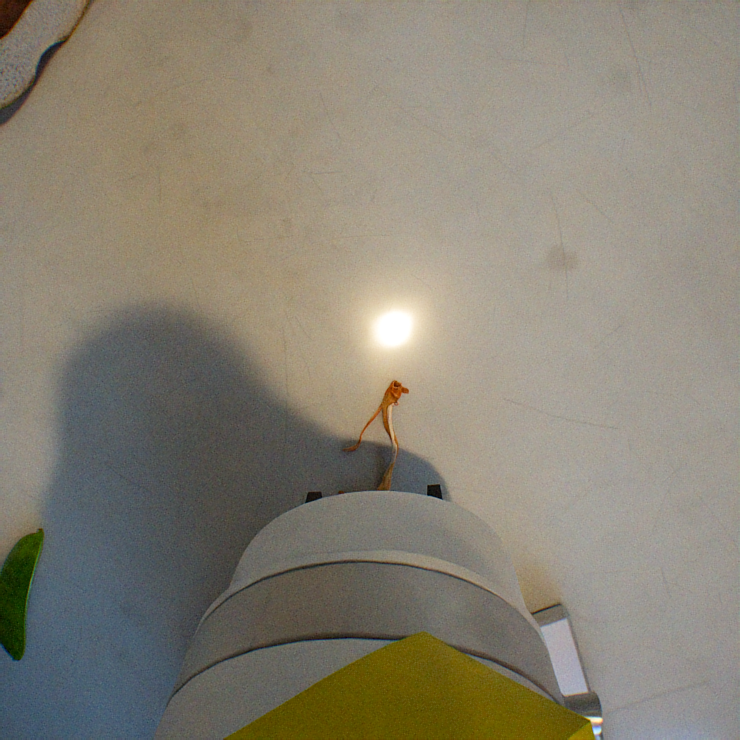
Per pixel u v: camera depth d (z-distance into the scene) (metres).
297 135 0.238
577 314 0.230
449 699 0.068
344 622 0.086
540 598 0.235
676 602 0.229
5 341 0.252
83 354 0.248
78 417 0.250
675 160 0.225
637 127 0.226
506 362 0.233
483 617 0.094
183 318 0.244
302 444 0.241
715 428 0.226
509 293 0.233
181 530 0.247
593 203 0.229
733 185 0.223
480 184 0.232
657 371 0.228
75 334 0.249
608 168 0.228
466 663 0.077
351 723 0.065
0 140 0.250
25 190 0.249
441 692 0.070
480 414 0.235
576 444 0.232
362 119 0.235
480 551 0.135
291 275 0.240
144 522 0.248
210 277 0.242
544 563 0.234
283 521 0.150
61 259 0.248
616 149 0.227
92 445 0.249
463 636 0.087
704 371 0.226
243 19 0.238
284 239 0.239
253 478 0.243
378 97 0.235
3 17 0.208
